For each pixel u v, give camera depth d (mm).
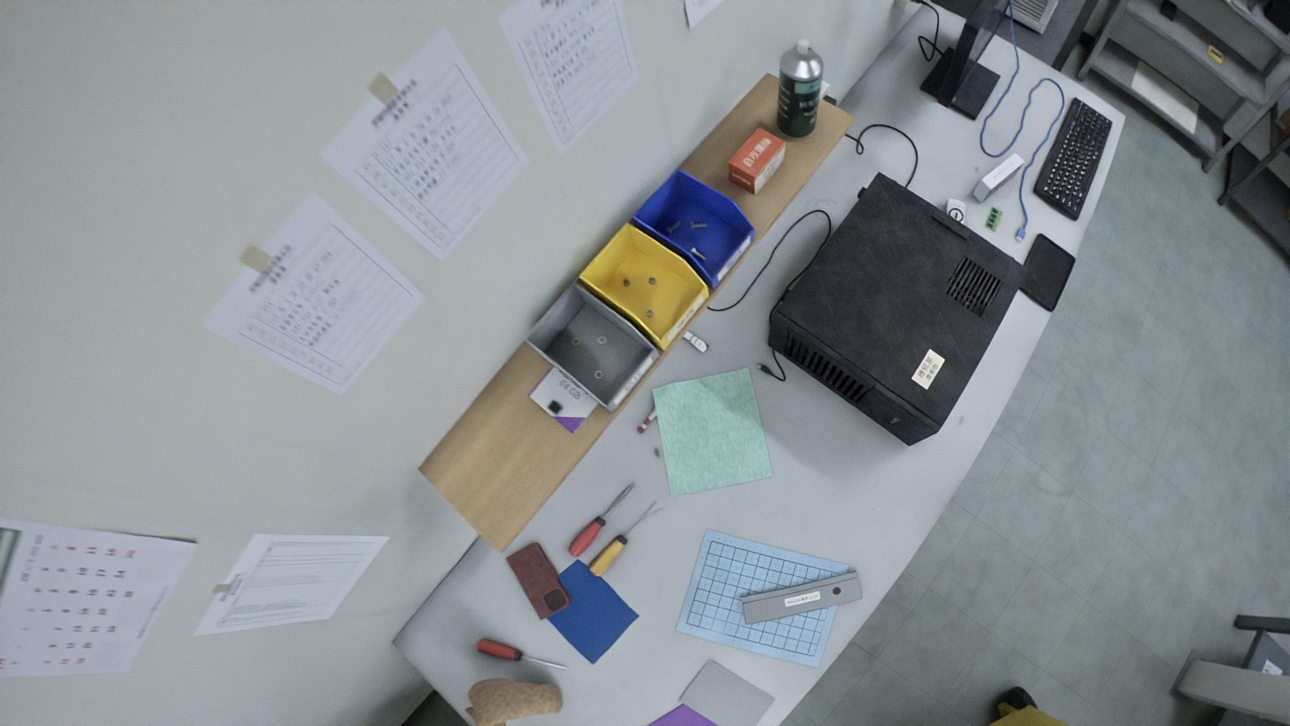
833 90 1306
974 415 1089
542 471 771
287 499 582
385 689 1287
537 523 1160
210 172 318
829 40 1087
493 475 779
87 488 329
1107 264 1907
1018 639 1533
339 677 991
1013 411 1803
